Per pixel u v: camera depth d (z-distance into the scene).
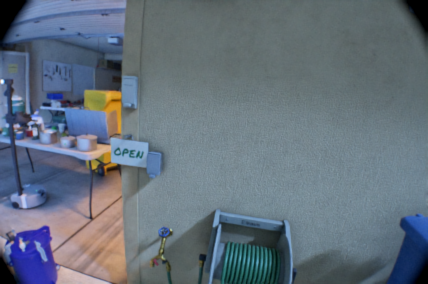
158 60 1.014
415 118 0.899
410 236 0.745
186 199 1.166
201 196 1.149
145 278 1.354
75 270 1.453
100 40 5.884
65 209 2.195
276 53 0.933
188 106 1.045
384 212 1.025
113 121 2.281
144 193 1.196
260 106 0.997
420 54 0.827
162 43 0.992
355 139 0.967
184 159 1.113
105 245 1.773
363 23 0.845
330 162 1.009
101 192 2.690
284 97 0.972
